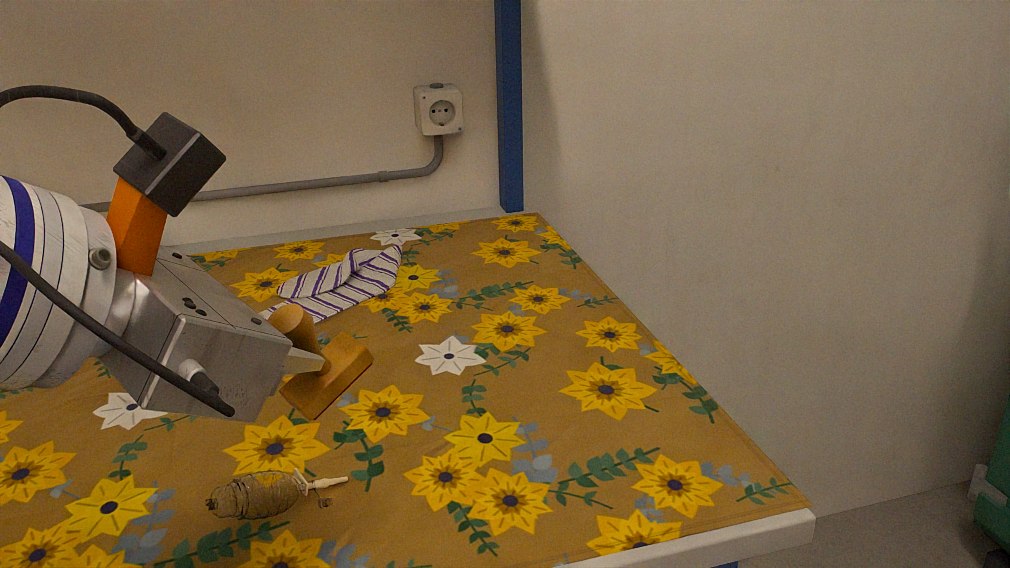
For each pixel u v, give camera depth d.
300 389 0.560
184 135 0.417
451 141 1.292
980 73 1.520
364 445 0.762
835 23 1.394
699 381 1.634
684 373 0.864
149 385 0.399
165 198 0.415
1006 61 1.525
